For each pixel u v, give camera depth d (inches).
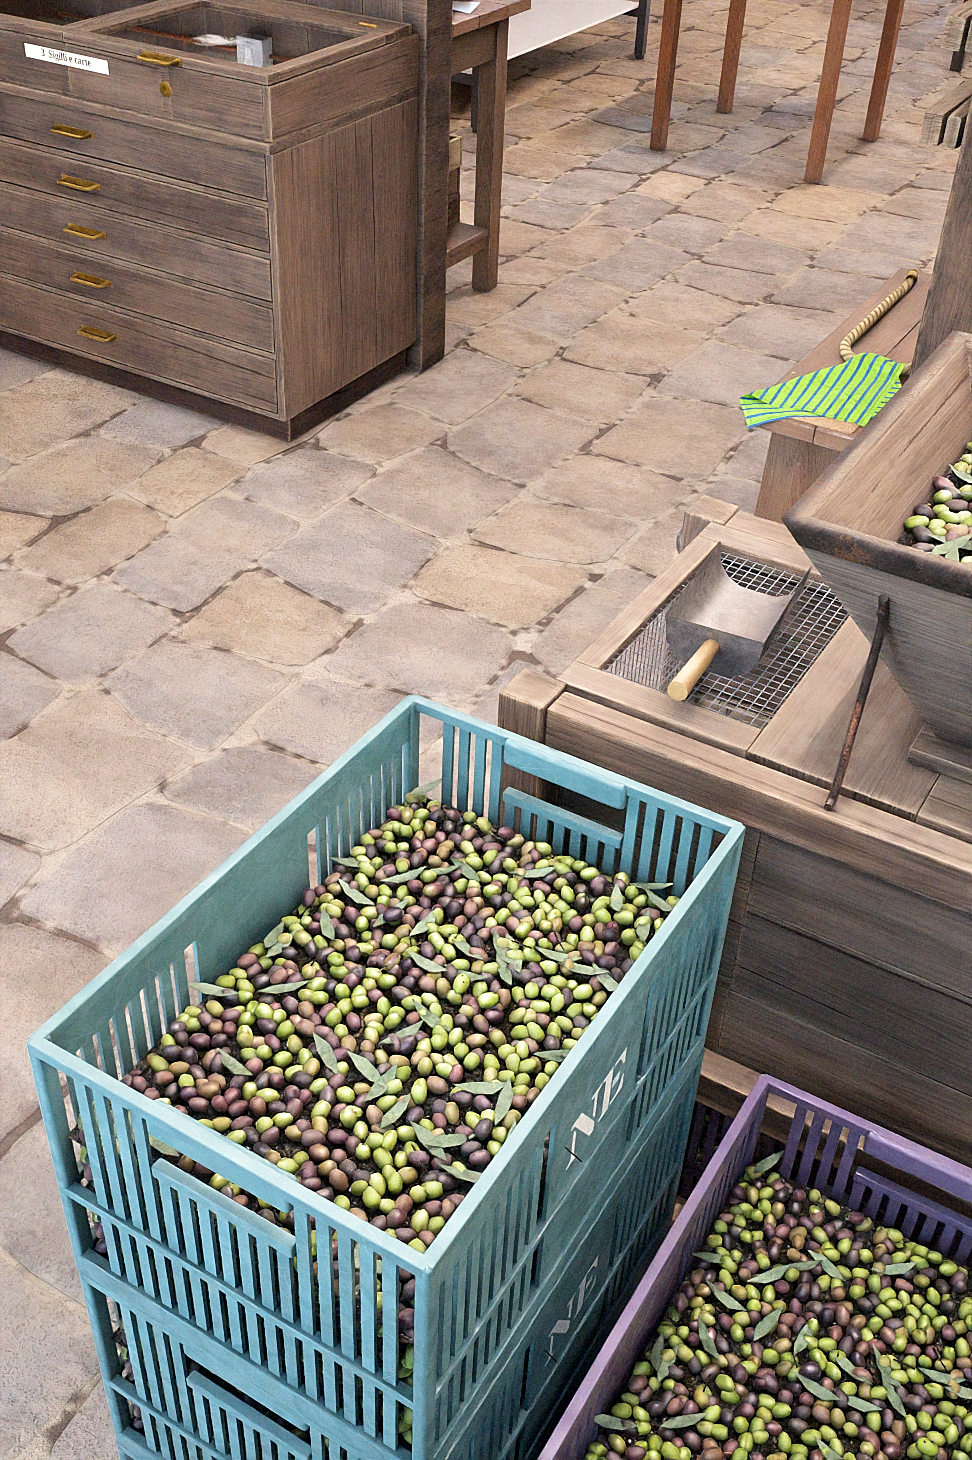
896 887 58.58
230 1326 47.27
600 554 136.26
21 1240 78.95
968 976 58.98
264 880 52.90
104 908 98.59
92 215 147.31
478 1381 47.42
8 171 150.23
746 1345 54.70
